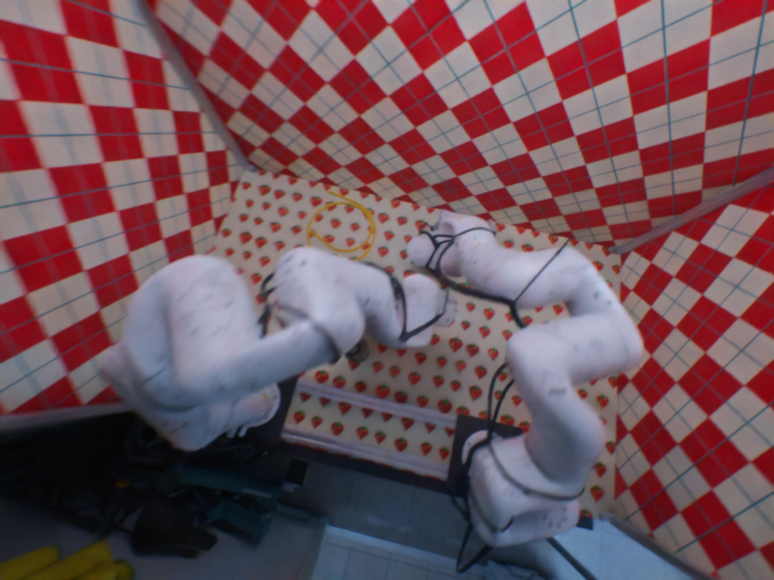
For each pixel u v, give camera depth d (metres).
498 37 0.478
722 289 0.635
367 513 1.520
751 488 0.515
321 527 1.407
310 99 0.679
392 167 0.838
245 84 0.680
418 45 0.516
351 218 0.966
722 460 0.565
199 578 0.964
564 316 0.905
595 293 0.404
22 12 0.415
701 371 0.639
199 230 0.854
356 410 0.816
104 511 0.967
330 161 0.876
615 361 0.363
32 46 0.433
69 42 0.473
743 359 0.569
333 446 0.764
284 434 0.767
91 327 0.612
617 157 0.639
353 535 1.491
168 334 0.341
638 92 0.508
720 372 0.603
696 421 0.626
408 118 0.667
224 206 0.938
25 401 0.526
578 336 0.363
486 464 0.422
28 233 0.477
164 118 0.666
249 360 0.280
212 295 0.312
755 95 0.473
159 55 0.622
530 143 0.656
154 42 0.605
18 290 0.481
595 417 0.352
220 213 0.927
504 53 0.498
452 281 0.455
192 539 0.932
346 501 1.531
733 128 0.528
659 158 0.619
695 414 0.631
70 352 0.582
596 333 0.366
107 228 0.598
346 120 0.714
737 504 0.528
